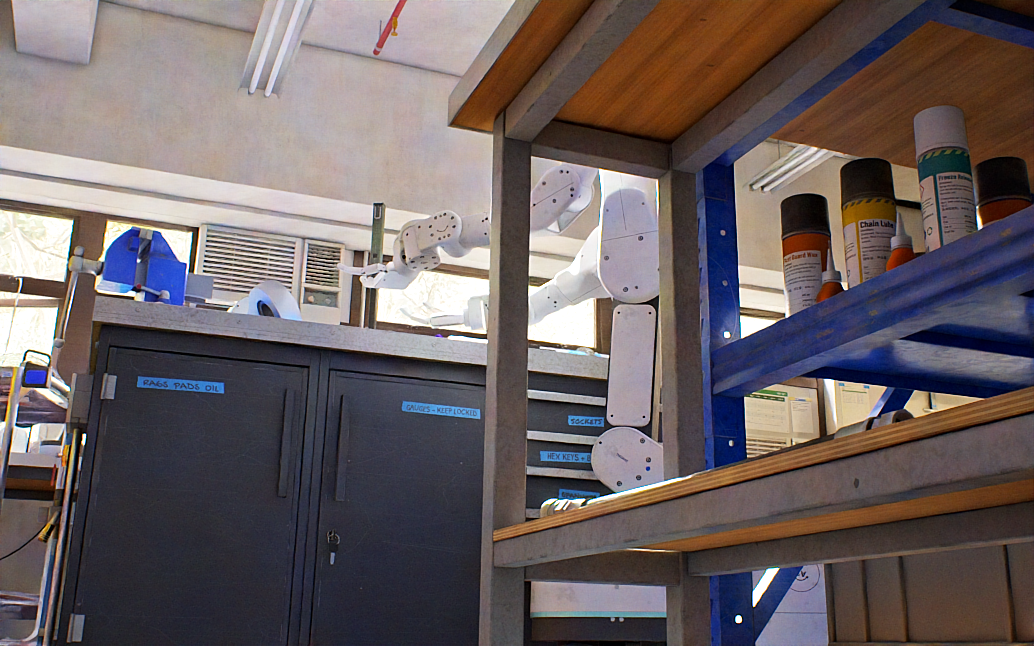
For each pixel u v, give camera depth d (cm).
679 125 143.6
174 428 239.2
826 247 142.7
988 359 147.5
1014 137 159.3
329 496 247.8
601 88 134.5
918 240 721.2
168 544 232.2
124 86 499.7
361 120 540.3
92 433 232.5
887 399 159.1
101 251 530.4
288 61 488.7
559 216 231.8
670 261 142.7
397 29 526.7
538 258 588.3
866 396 668.9
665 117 141.6
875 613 126.2
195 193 518.3
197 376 244.1
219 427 242.9
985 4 126.7
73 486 251.5
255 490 242.0
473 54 547.7
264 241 554.9
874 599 126.6
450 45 539.9
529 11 118.4
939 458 59.6
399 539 251.1
